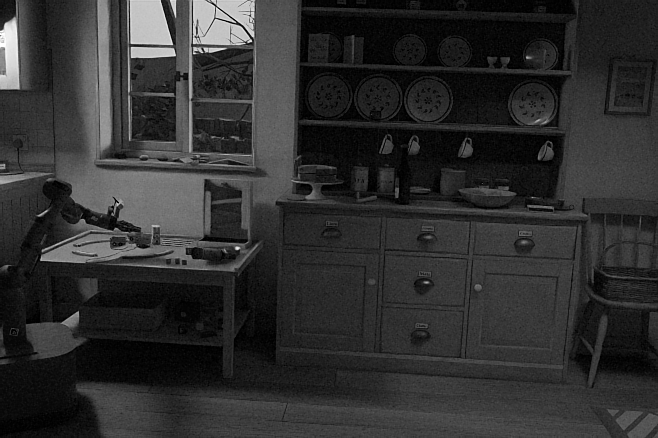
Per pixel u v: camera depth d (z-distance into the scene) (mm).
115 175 3791
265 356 3528
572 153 3573
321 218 3267
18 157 3780
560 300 3243
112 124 3933
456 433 2765
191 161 3762
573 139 3560
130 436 2637
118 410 2853
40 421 2673
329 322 3356
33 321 3800
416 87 3555
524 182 3606
